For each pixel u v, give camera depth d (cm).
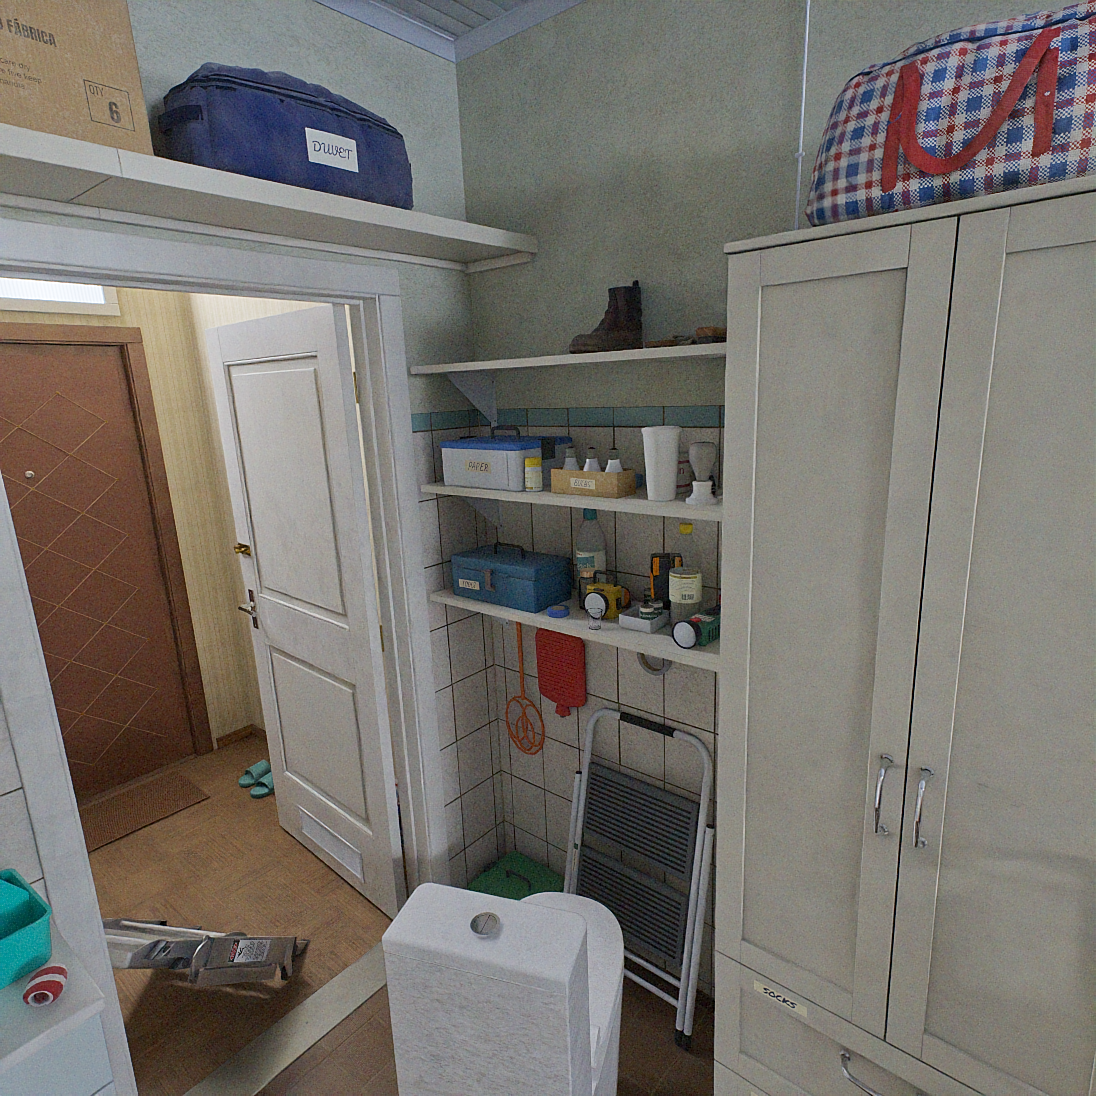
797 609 118.6
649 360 163.1
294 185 142.0
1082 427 89.3
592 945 172.8
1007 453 94.9
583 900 187.8
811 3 137.7
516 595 190.2
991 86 95.9
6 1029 112.4
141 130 118.7
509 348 205.8
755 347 113.1
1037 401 91.6
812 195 115.7
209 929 242.9
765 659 124.4
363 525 206.9
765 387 114.2
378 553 208.8
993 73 95.8
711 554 176.6
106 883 268.7
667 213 165.4
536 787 239.3
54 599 304.6
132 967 165.0
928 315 96.7
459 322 209.2
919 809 107.4
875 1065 127.5
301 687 256.1
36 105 107.4
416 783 221.6
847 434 107.5
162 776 340.9
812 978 131.3
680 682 191.1
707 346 136.2
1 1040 110.5
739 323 114.0
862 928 122.5
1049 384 90.5
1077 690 95.5
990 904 108.7
